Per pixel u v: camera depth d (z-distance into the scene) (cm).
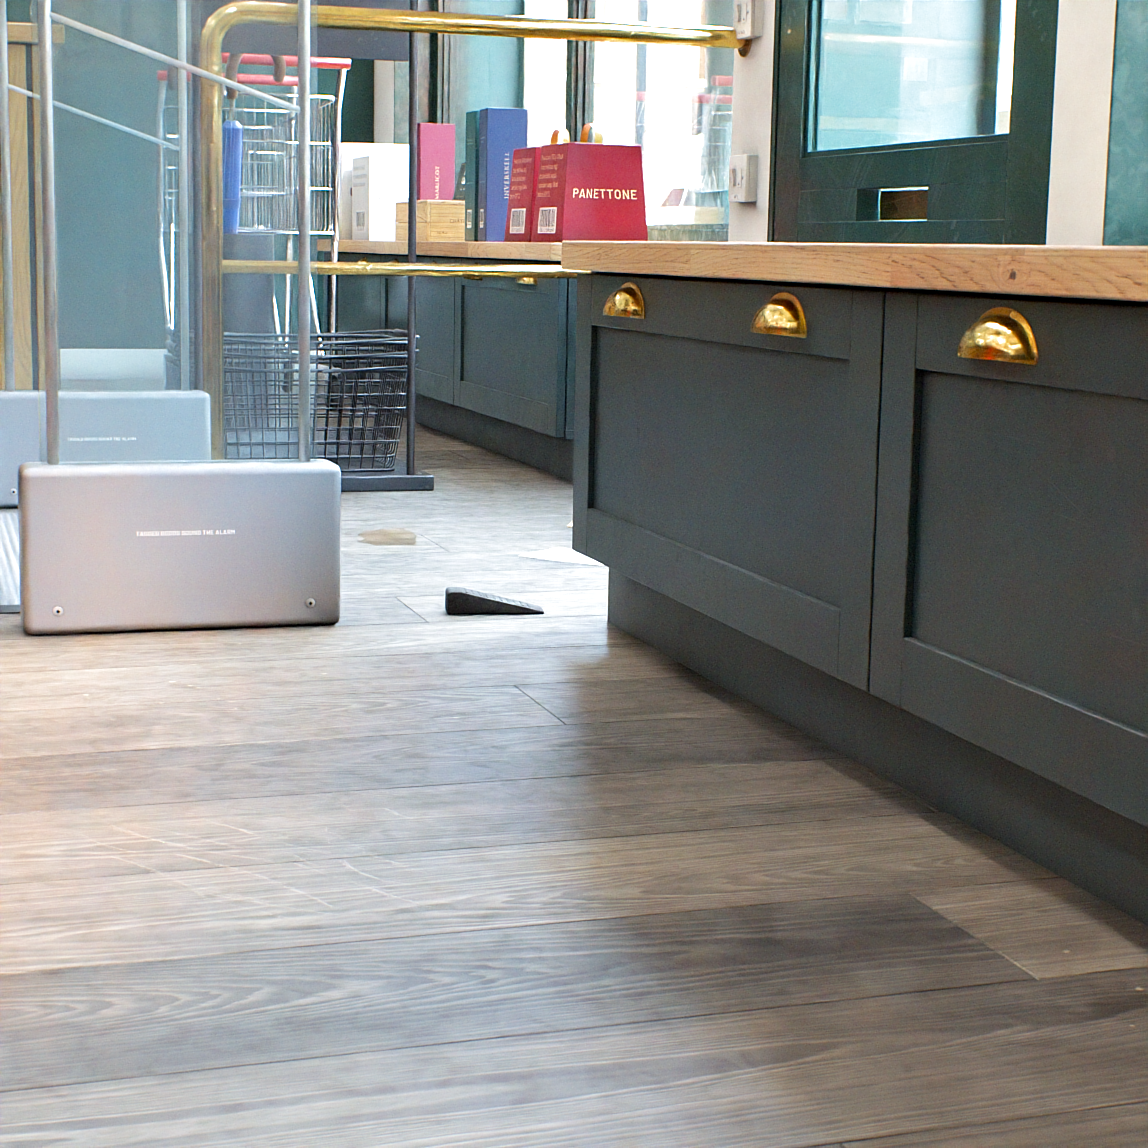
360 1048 121.5
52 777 181.0
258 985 131.4
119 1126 110.2
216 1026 124.4
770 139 379.9
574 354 408.1
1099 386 141.3
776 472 197.3
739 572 204.9
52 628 244.8
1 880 151.8
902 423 169.8
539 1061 120.1
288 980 132.4
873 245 169.6
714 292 209.2
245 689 218.0
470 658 236.7
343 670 228.7
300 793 177.3
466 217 505.0
